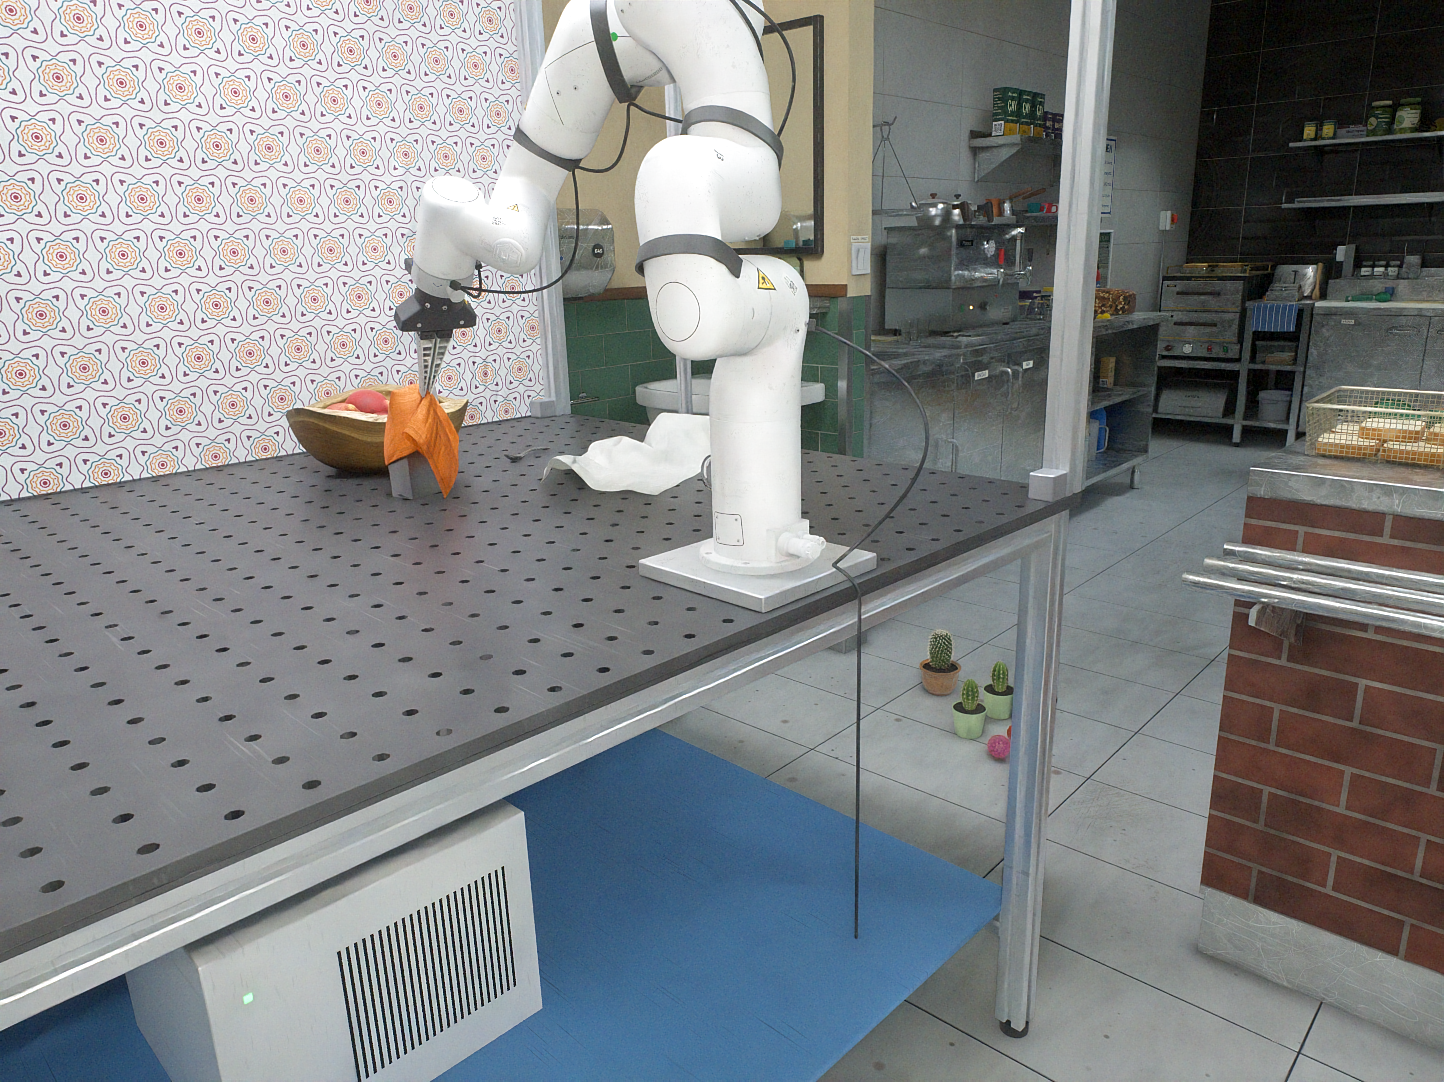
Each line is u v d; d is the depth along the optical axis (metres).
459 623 0.962
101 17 1.488
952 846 2.144
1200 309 6.009
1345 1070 1.545
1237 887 1.695
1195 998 1.699
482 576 1.100
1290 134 6.090
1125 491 5.079
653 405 2.922
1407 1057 1.566
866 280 2.918
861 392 2.993
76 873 0.584
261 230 1.700
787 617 0.971
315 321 1.792
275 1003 1.102
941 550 1.154
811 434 3.059
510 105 1.992
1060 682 2.920
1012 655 3.118
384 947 1.190
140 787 0.678
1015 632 3.300
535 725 0.771
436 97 1.880
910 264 3.913
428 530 1.290
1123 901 1.952
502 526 1.299
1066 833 2.179
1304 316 5.650
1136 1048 1.598
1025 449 3.995
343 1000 1.163
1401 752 1.481
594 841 1.784
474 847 1.259
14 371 1.488
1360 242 5.974
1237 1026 1.637
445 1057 1.285
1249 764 1.635
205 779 0.686
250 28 1.634
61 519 1.399
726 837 1.785
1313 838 1.593
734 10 0.993
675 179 0.889
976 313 3.989
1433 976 1.526
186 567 1.163
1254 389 6.542
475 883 1.270
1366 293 5.630
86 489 1.581
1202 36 6.204
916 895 1.612
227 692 0.823
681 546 1.190
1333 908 1.597
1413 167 5.722
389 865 1.199
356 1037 1.184
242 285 1.694
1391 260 5.892
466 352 2.019
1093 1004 1.692
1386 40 5.676
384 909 1.181
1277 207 6.223
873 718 2.731
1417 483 1.409
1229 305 5.897
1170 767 2.438
